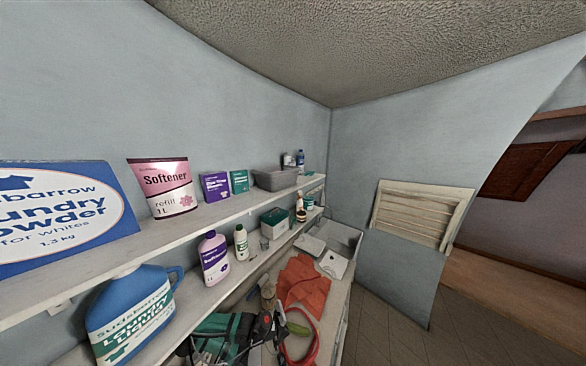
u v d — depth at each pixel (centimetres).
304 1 45.9
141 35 49.9
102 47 45.7
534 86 100.1
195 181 65.8
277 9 47.6
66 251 39.9
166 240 42.2
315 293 101.9
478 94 108.2
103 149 47.0
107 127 46.9
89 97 44.8
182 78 57.0
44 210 37.0
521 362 159.6
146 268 47.1
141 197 54.0
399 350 148.6
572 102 138.5
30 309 30.5
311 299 94.9
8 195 34.8
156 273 48.3
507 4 62.7
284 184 85.6
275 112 97.3
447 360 149.4
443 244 129.4
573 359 169.9
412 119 126.1
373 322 163.1
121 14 47.6
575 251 228.1
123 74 47.9
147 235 45.2
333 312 92.7
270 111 93.6
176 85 56.0
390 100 132.2
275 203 116.3
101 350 44.0
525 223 236.6
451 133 116.3
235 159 79.7
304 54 66.6
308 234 169.1
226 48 63.3
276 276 114.8
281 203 123.0
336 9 48.8
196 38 59.2
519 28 77.4
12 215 35.4
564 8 73.4
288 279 104.4
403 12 53.9
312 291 102.9
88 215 40.4
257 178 85.5
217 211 58.7
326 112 158.3
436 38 69.2
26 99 40.7
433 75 104.1
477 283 218.1
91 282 33.5
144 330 48.6
